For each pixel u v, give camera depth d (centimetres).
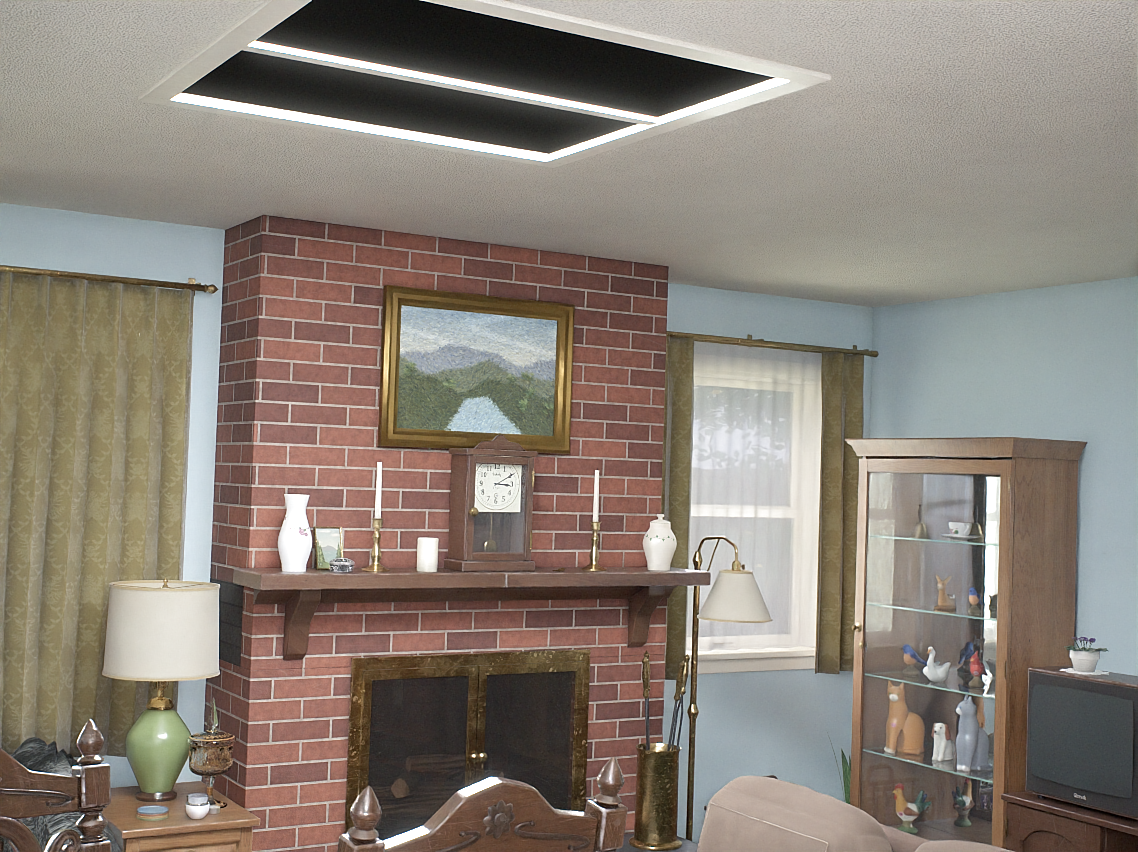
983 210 428.6
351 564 469.2
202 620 454.1
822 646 639.0
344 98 330.4
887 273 559.8
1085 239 471.1
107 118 351.4
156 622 446.3
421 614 497.2
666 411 592.1
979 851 253.3
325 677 479.0
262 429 475.2
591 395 540.6
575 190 419.5
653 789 518.4
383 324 496.2
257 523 474.0
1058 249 492.0
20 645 463.1
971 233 467.3
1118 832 490.4
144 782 455.3
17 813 208.0
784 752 635.5
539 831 194.3
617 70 300.4
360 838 176.9
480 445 495.0
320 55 292.6
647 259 545.1
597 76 305.4
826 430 640.9
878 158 365.9
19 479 466.0
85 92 327.4
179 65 302.6
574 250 529.6
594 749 532.3
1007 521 542.2
